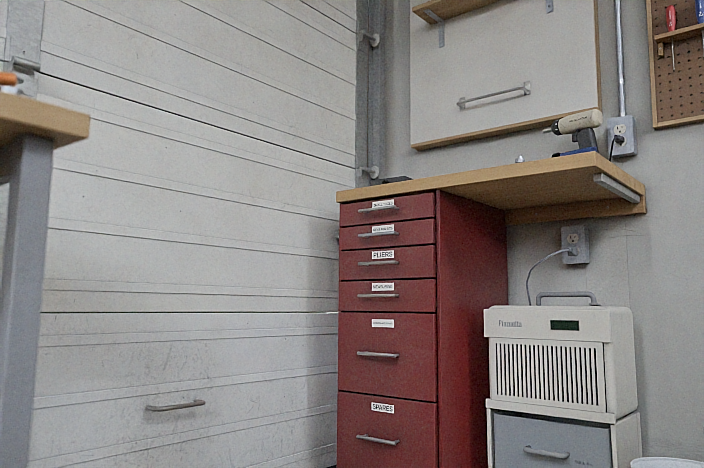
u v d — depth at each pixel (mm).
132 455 1408
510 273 1966
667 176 1696
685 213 1656
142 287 1457
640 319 1700
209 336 1602
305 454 1856
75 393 1311
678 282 1649
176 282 1537
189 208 1586
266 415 1745
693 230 1640
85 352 1338
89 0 1409
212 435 1587
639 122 1759
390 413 1648
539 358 1557
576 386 1487
